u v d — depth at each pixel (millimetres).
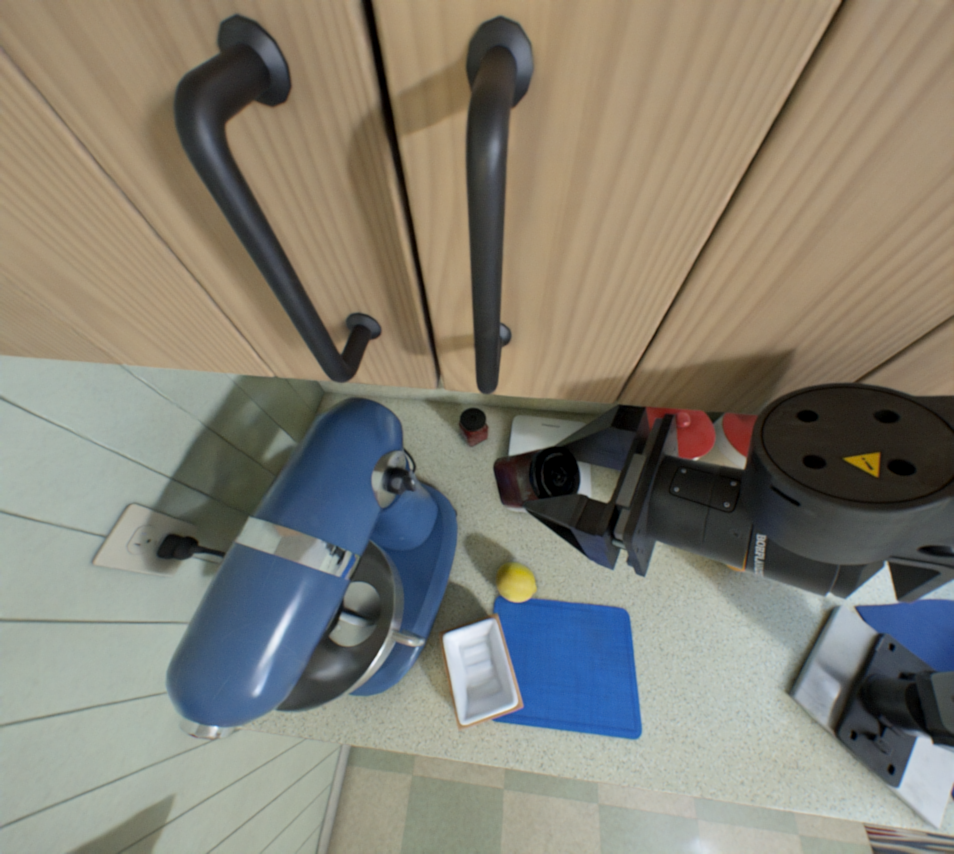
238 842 663
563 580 612
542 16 82
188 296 172
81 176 127
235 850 657
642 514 215
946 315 137
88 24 92
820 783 475
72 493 359
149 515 435
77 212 139
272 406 654
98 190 130
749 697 525
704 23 80
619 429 260
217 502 546
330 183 119
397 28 86
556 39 85
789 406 151
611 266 135
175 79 100
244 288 164
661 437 238
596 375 191
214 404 524
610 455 295
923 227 112
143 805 466
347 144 109
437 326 172
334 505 343
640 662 549
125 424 404
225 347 205
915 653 550
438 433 771
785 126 94
